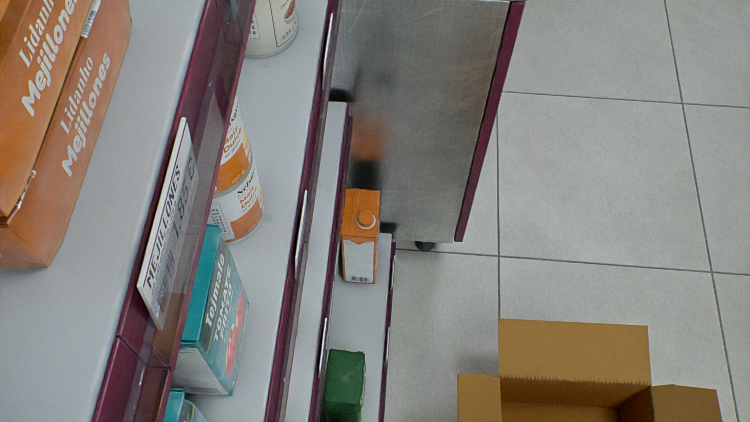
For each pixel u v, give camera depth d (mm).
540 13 1861
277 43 644
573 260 1505
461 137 1092
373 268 1247
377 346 1251
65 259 220
